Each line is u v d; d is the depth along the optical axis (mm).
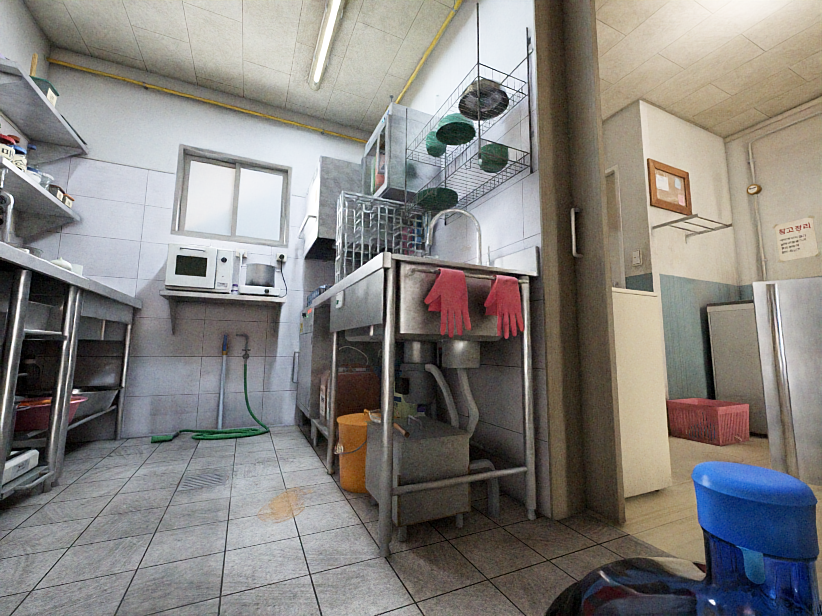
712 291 2839
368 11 2009
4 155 1557
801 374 1376
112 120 2352
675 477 1612
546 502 1227
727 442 2176
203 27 2119
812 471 1334
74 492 1386
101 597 811
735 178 3094
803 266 2681
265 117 2771
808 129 2700
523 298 1290
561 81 1445
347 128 3051
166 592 829
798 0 1923
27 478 1246
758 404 2379
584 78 1383
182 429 2334
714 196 3008
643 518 1216
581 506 1250
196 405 2381
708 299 2802
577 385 1303
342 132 3028
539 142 1355
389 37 2176
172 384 2337
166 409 2310
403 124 2001
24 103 1789
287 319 2681
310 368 2178
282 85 2584
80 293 1539
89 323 1712
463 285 1100
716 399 2592
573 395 1290
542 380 1276
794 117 2775
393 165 1947
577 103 1407
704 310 2762
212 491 1408
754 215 2961
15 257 1044
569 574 910
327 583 866
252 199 2714
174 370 2350
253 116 2734
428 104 2285
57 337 1440
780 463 1388
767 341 1444
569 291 1337
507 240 1497
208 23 2093
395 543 1046
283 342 2652
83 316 1645
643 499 1371
